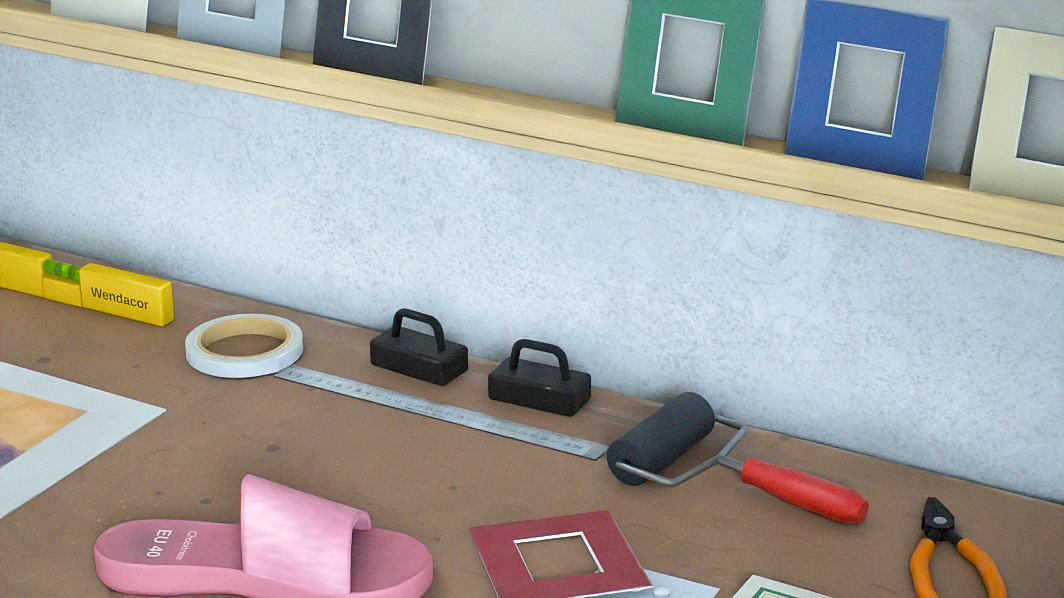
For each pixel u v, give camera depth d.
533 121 1.672
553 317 1.860
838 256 1.697
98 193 2.080
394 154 1.881
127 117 2.024
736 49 1.645
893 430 1.731
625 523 1.639
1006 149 1.554
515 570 1.570
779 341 1.753
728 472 1.709
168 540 1.572
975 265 1.640
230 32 1.871
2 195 2.149
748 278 1.746
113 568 1.546
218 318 1.938
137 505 1.667
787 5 1.624
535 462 1.725
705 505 1.663
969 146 1.593
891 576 1.569
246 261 2.016
